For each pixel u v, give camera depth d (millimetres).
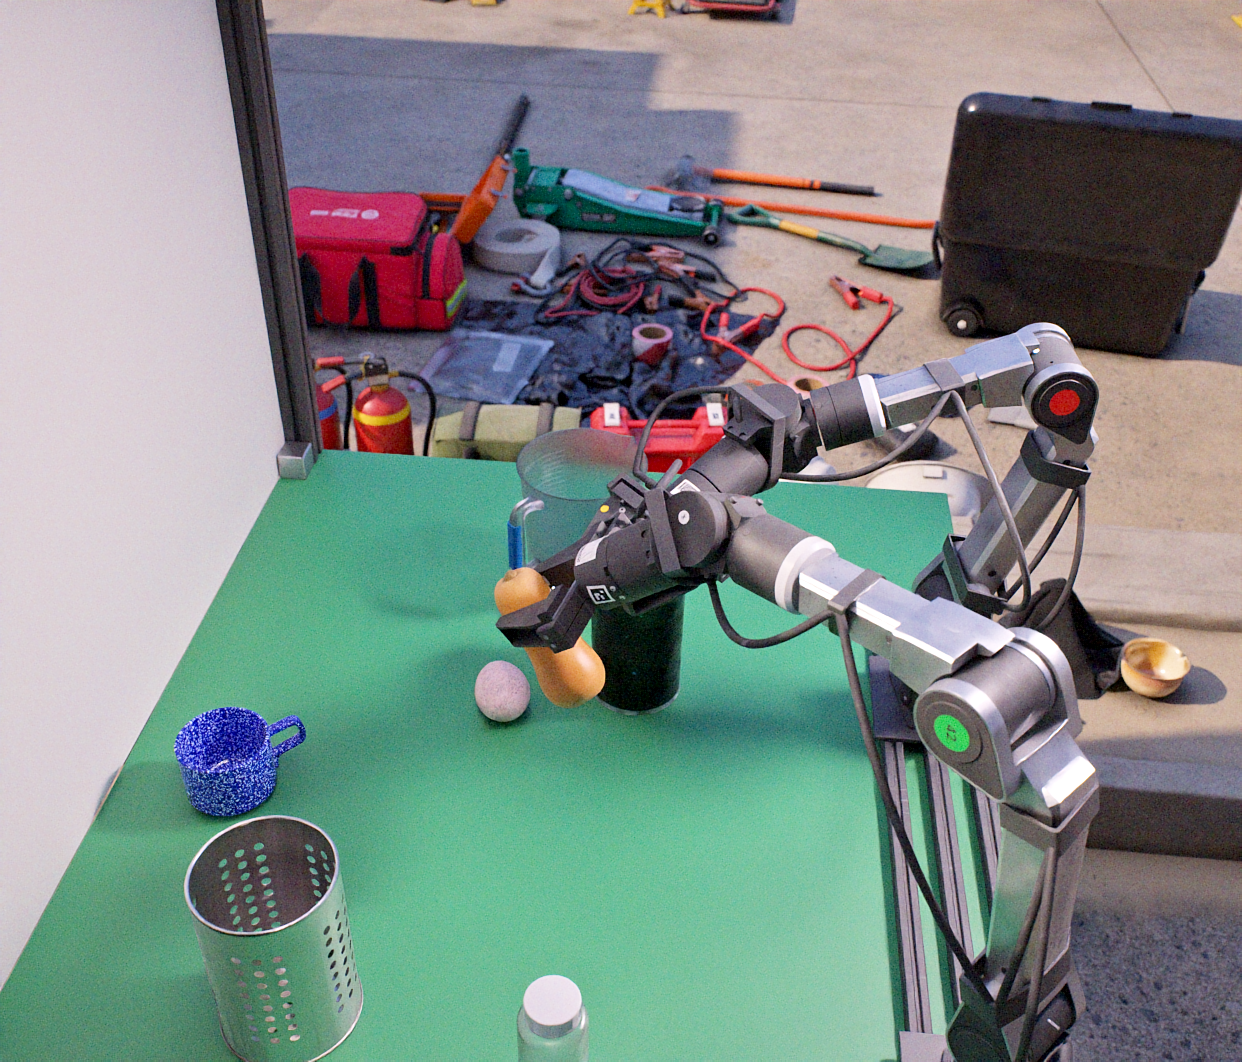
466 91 5600
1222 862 2363
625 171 4926
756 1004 1163
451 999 1159
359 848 1290
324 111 5356
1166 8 6958
